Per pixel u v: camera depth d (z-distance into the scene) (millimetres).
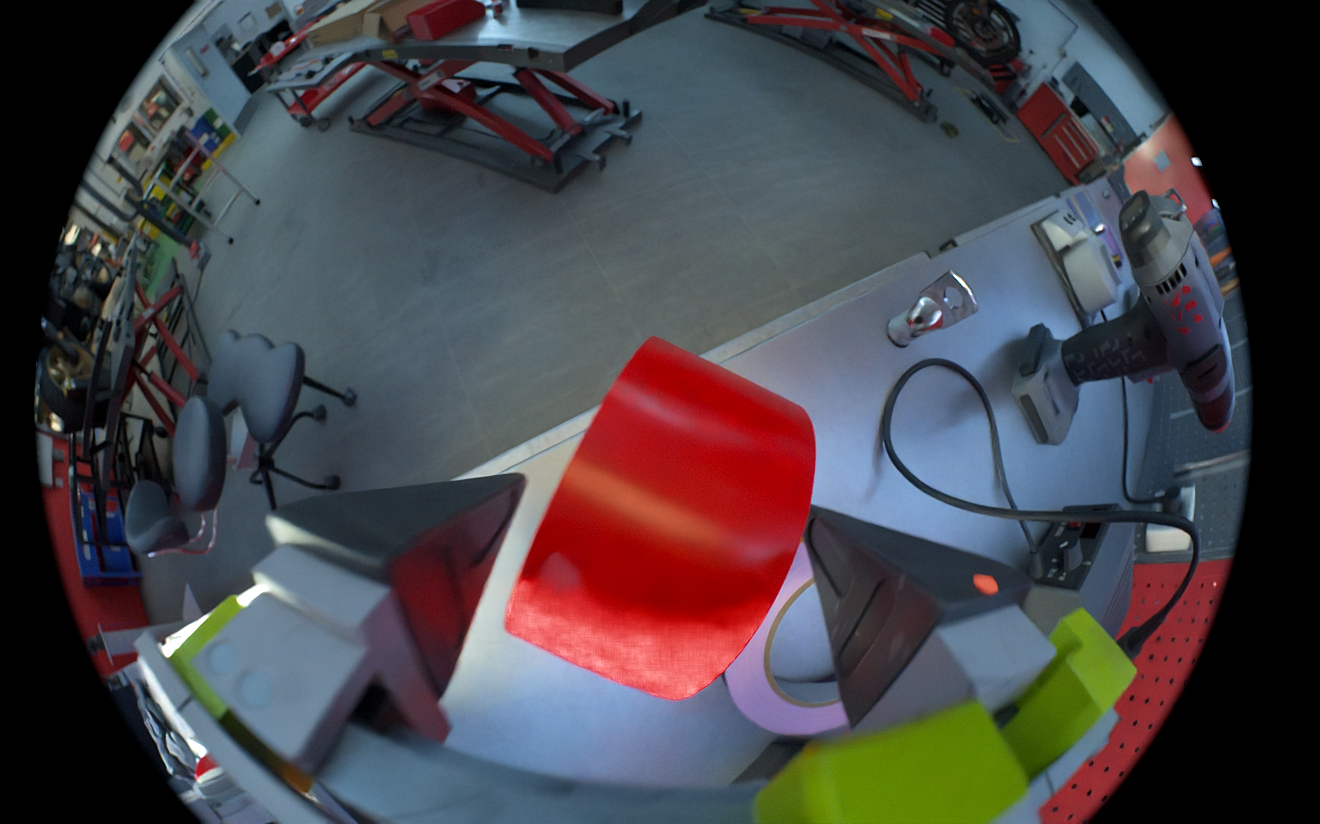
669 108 1454
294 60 2023
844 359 197
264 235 1298
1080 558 119
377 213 1305
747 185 1364
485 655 161
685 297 1250
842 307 204
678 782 147
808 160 1421
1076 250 203
